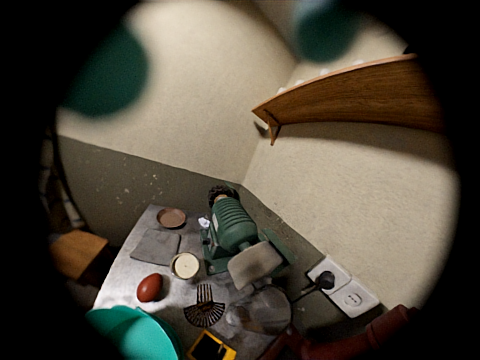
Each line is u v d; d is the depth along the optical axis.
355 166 0.137
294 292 0.158
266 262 0.118
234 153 0.472
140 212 0.282
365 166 0.115
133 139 0.177
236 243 0.186
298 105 0.213
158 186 0.315
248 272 0.109
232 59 0.207
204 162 0.409
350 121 0.136
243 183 0.576
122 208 0.210
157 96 0.162
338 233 0.144
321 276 0.106
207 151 0.394
